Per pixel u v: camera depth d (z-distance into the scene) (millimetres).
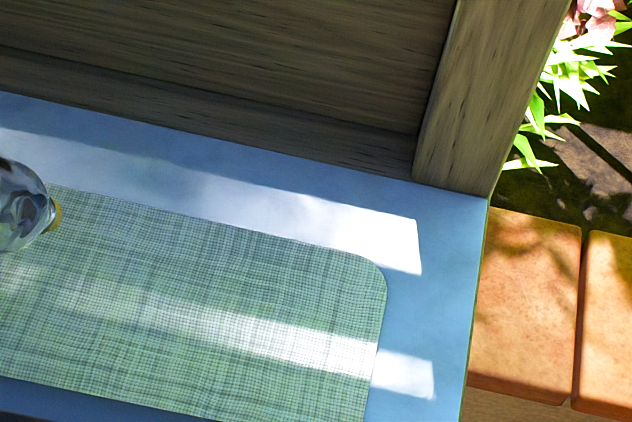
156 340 444
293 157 513
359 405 435
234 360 441
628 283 894
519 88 442
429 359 453
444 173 502
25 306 447
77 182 492
